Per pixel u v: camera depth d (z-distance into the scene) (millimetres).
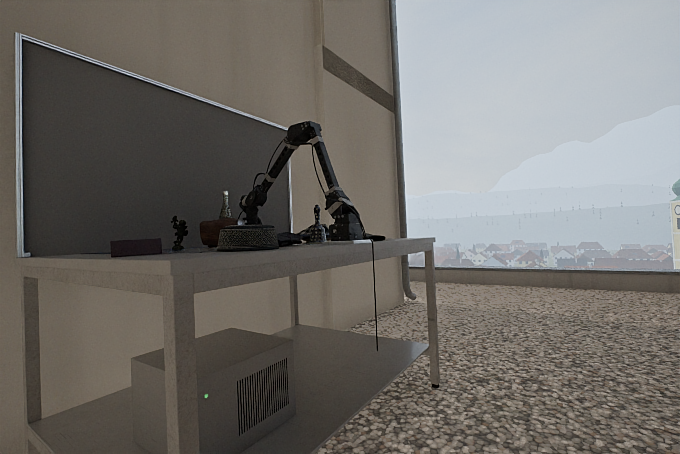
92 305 1549
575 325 2921
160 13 1886
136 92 1661
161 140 1756
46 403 1393
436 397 1765
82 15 1570
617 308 3436
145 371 1041
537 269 4881
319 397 1347
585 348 2363
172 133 1809
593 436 1371
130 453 1029
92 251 1471
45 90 1358
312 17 3072
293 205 2732
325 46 3067
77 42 1549
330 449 1370
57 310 1441
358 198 3416
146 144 1690
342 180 3188
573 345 2434
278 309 2534
